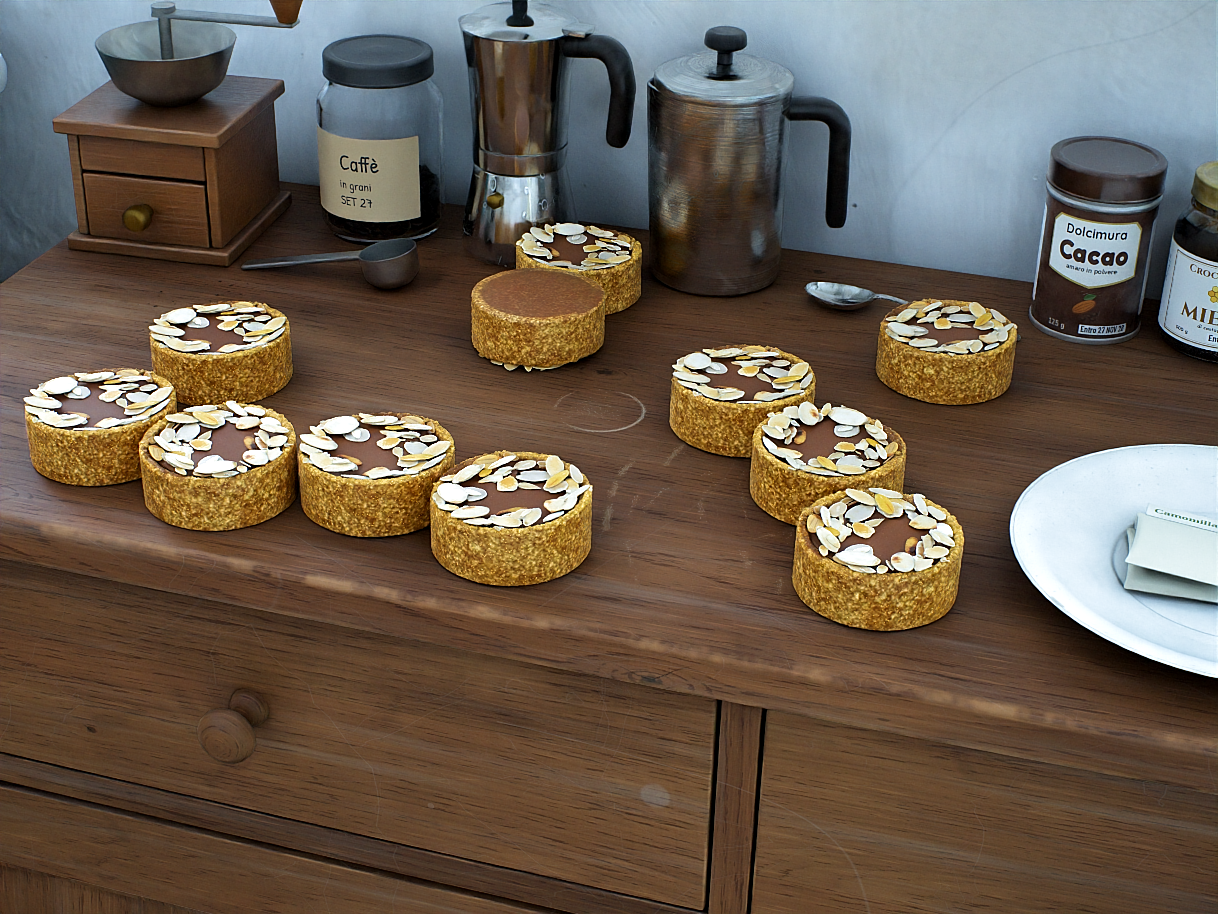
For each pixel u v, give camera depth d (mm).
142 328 1153
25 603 1007
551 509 916
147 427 985
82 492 981
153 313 1172
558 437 1043
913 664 862
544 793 962
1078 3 1155
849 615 884
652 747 927
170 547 938
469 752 964
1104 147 1148
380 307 1186
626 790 945
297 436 1038
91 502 973
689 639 876
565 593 908
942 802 892
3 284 1206
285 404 1070
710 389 1026
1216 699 843
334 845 1026
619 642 880
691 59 1182
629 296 1188
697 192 1173
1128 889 884
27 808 1085
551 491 932
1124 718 830
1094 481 981
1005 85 1193
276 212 1304
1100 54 1166
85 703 1030
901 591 873
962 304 1133
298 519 962
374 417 990
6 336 1140
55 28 1377
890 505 923
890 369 1097
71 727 1042
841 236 1274
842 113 1180
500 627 895
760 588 915
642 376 1110
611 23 1251
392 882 1025
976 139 1215
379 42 1257
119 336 1143
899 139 1230
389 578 916
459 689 946
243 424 987
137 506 970
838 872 930
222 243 1234
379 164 1235
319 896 1047
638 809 949
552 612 894
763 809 925
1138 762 827
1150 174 1109
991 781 878
